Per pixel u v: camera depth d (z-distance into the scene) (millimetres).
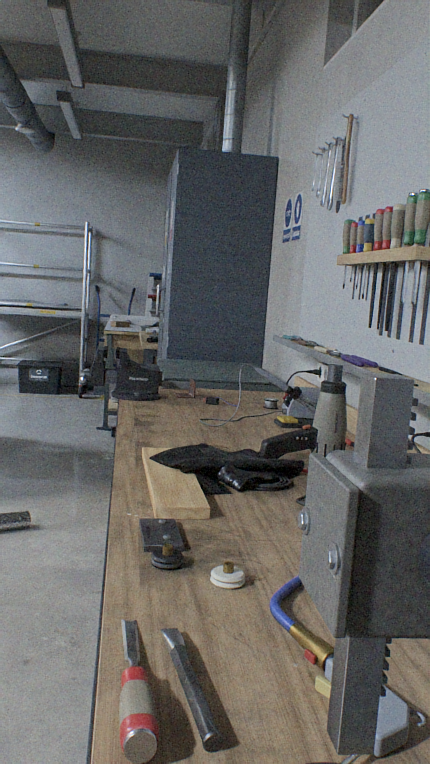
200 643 777
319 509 435
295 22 3179
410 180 1689
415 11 1795
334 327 2239
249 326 3487
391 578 402
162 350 3850
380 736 604
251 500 1312
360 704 438
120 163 7772
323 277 2395
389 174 1829
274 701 679
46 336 7954
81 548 3312
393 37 1939
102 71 5311
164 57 5271
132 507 1223
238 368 3175
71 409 6722
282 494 1365
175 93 5359
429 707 689
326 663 719
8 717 2030
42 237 7783
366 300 1953
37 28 4858
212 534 1118
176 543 1042
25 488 4169
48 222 7767
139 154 7784
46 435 5569
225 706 665
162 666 726
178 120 7211
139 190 7843
